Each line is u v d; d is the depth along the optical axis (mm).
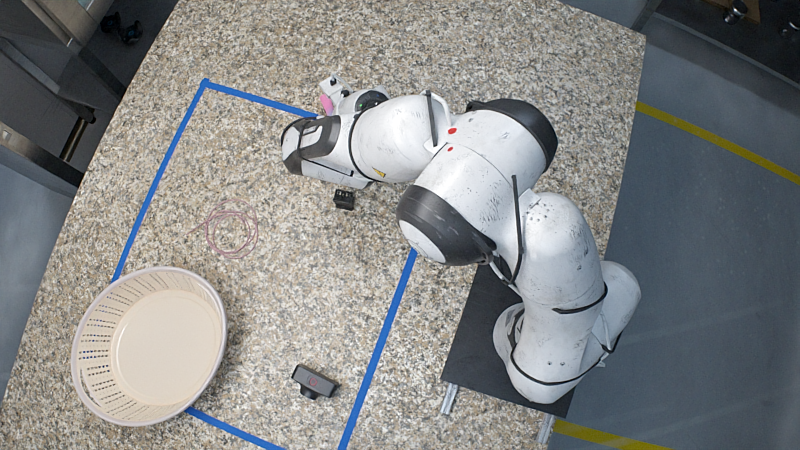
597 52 1278
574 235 525
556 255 526
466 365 1061
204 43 1274
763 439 1758
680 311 1898
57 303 1102
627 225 1982
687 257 1952
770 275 1934
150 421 939
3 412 1029
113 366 1065
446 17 1295
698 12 1966
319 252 1143
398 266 1137
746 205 2011
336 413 1059
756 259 1951
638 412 1802
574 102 1240
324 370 1081
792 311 1893
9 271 1904
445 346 1096
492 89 1244
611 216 1169
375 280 1129
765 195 2024
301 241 1148
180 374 1069
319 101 1232
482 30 1286
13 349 1822
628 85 1256
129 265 1129
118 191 1173
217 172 1186
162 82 1246
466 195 525
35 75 1604
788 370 1829
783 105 2144
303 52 1265
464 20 1293
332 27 1284
